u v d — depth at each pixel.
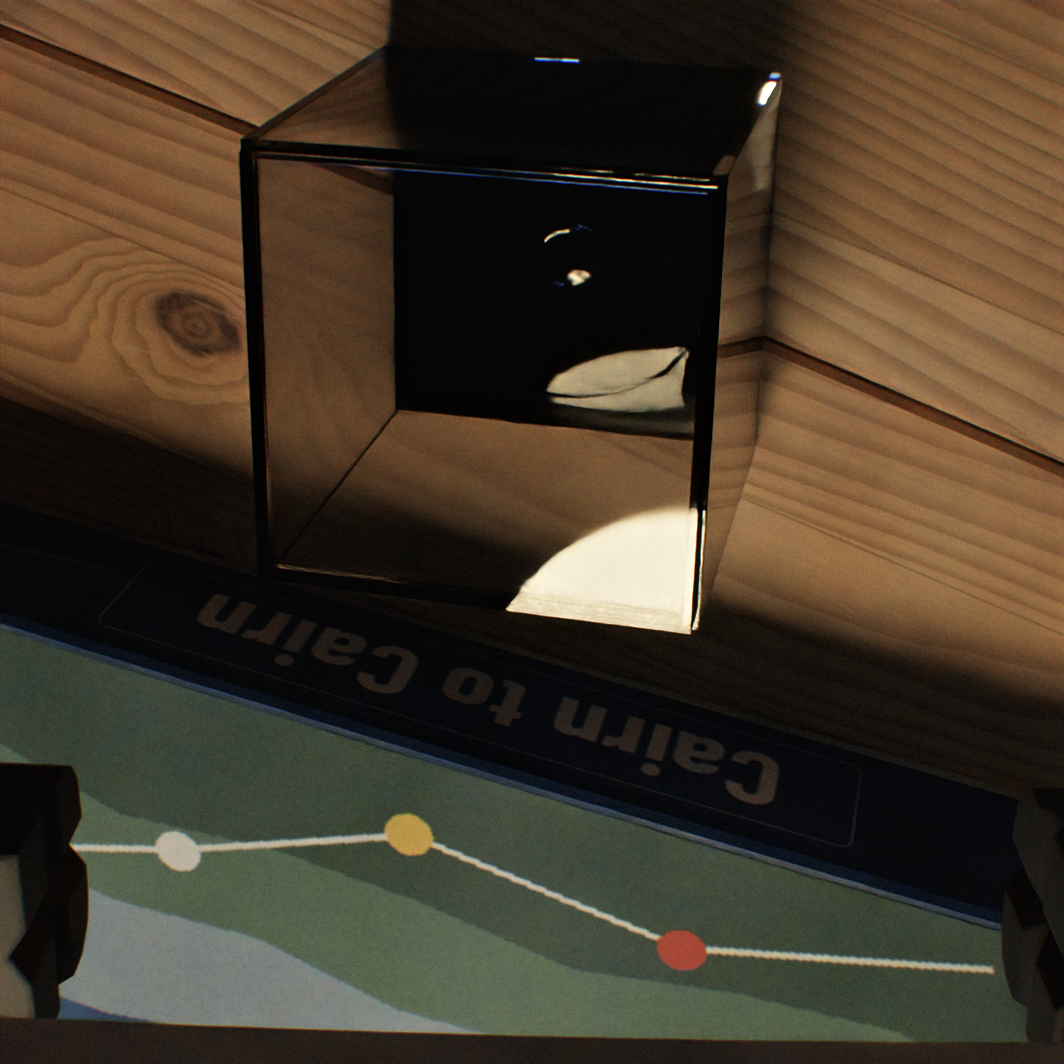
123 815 0.386
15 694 0.378
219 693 0.367
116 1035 0.097
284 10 0.355
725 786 0.369
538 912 0.372
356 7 0.352
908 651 0.385
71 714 0.377
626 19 0.341
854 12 0.332
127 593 0.387
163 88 0.369
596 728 0.378
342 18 0.353
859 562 0.378
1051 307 0.347
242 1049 0.096
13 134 0.379
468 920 0.377
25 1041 0.096
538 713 0.378
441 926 0.379
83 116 0.374
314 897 0.383
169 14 0.361
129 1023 0.099
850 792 0.375
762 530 0.380
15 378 0.405
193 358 0.393
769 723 0.396
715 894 0.360
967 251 0.346
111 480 0.411
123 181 0.378
